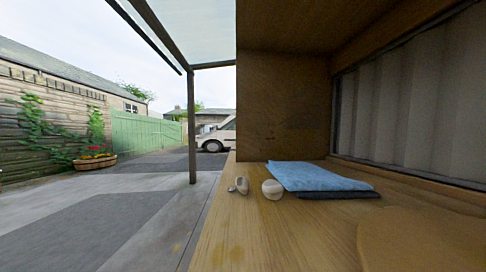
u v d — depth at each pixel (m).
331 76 0.385
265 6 0.234
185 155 2.836
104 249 0.540
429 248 0.076
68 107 1.644
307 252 0.090
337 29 0.285
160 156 2.705
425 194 0.177
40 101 1.396
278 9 0.239
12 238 0.595
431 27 0.195
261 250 0.092
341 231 0.110
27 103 1.311
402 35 0.224
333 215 0.131
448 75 0.182
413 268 0.064
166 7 0.657
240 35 0.303
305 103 0.383
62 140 1.589
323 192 0.167
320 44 0.333
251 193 0.179
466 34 0.164
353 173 0.270
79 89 1.751
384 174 0.243
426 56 0.202
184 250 0.536
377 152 0.269
